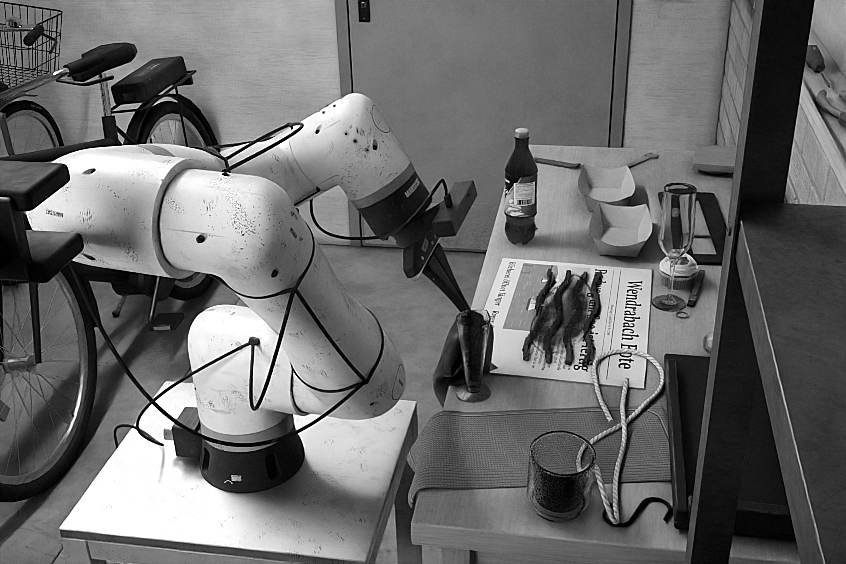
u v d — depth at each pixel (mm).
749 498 1263
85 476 2764
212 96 3839
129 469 1494
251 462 1427
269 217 959
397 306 3574
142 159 1013
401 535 1725
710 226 2004
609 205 2033
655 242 1961
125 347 3371
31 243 930
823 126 1369
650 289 1785
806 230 661
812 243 643
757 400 1453
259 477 1435
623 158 2370
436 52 3592
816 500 424
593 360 1581
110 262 1023
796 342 537
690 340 1633
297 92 3770
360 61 3658
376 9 3559
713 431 800
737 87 3067
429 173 3814
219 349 1357
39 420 3007
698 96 3511
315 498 1425
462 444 1395
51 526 2585
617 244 1956
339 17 3596
